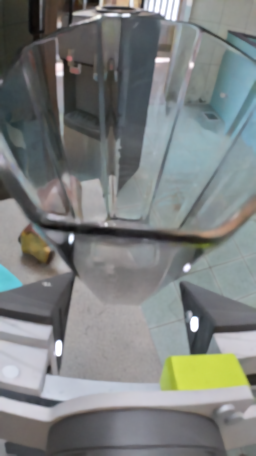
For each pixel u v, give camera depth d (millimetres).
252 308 110
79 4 5236
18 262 399
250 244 1425
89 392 70
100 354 334
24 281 381
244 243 1424
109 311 375
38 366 71
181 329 1105
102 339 348
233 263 1340
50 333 84
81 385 72
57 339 95
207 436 51
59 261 412
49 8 541
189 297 130
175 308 1163
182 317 1140
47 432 58
